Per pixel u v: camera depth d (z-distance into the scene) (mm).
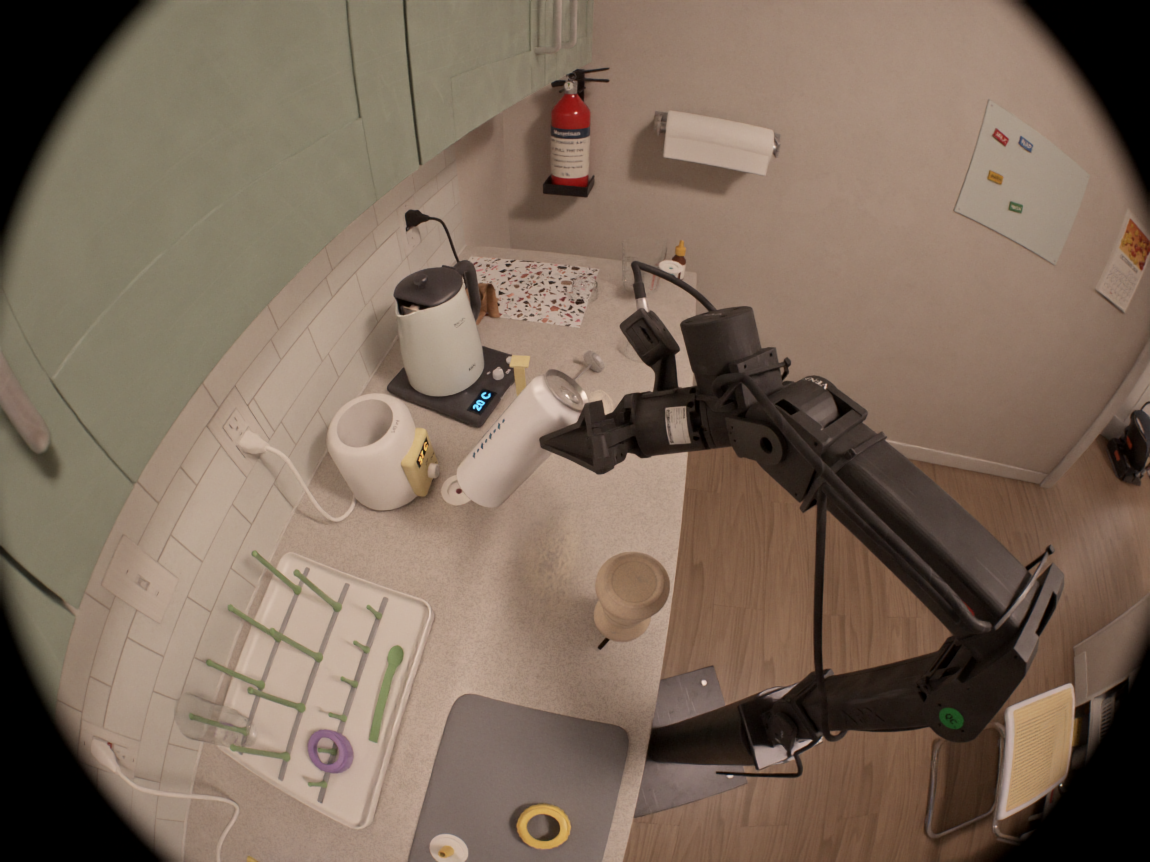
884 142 971
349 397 791
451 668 529
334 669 504
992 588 185
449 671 526
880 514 251
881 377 1603
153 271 119
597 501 699
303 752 419
